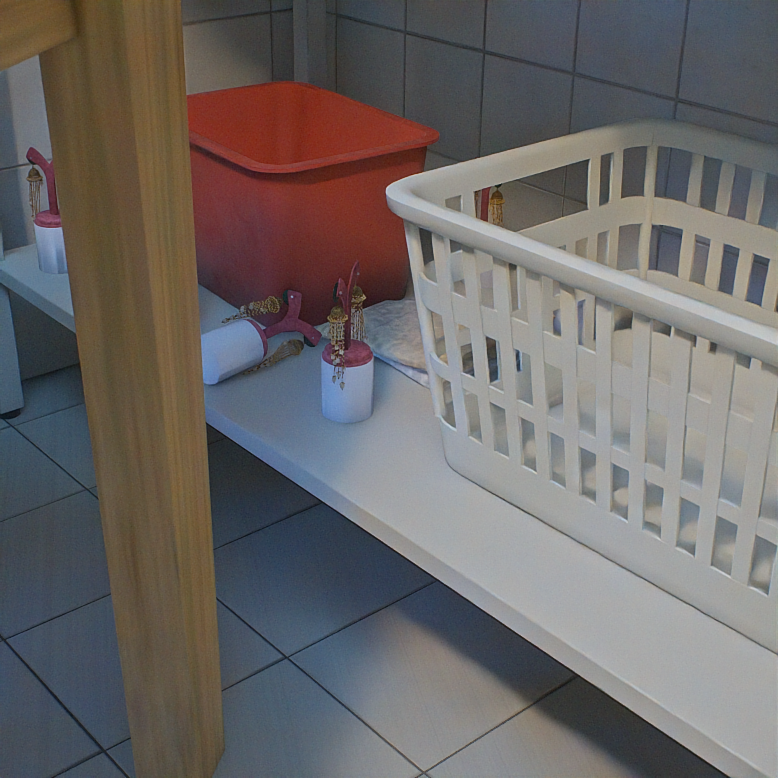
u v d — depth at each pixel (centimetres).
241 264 138.8
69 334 178.1
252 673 121.4
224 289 144.6
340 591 133.3
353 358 117.7
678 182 142.1
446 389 126.6
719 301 122.2
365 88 179.7
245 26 179.0
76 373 178.3
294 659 123.2
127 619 98.1
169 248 84.9
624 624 93.3
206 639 102.7
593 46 145.8
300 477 113.6
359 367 118.0
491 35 157.7
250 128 157.4
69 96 77.1
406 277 145.4
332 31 181.7
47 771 109.3
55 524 143.8
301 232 132.5
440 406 111.4
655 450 115.9
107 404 88.2
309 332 134.6
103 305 84.1
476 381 104.1
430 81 168.8
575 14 146.5
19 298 170.8
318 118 155.8
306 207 131.3
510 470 105.5
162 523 92.4
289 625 128.0
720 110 135.3
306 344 134.4
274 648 124.8
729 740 82.5
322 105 154.5
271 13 181.4
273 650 124.4
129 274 82.5
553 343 94.9
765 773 80.0
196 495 96.2
